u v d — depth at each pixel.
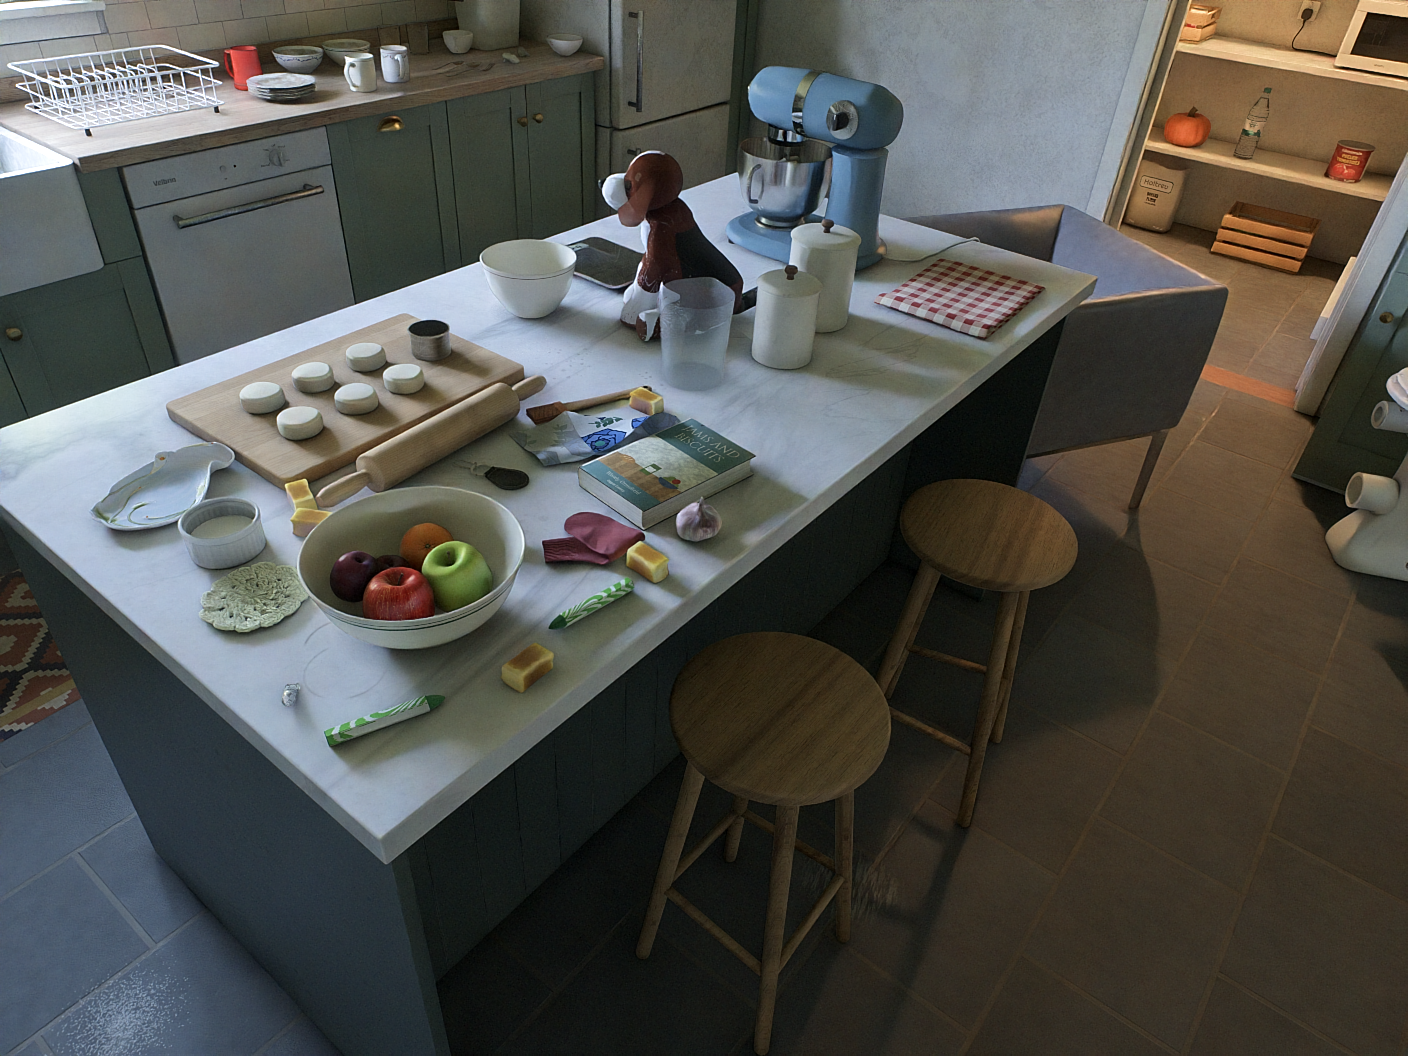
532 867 1.794
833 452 1.433
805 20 4.073
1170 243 4.945
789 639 1.499
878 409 1.543
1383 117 4.477
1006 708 2.120
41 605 1.465
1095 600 2.621
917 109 3.946
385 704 0.995
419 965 1.068
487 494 1.301
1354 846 2.020
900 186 4.143
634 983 1.706
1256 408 3.557
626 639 1.091
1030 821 2.028
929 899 1.869
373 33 3.434
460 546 1.074
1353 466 3.003
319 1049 1.588
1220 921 1.863
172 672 1.063
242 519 1.195
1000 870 1.929
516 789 1.634
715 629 2.004
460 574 1.048
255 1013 1.629
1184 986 1.754
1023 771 2.134
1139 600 2.631
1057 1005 1.714
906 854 1.948
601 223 2.151
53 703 2.137
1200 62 4.826
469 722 0.982
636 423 1.387
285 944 1.467
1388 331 2.786
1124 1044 1.665
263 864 1.309
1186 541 2.862
